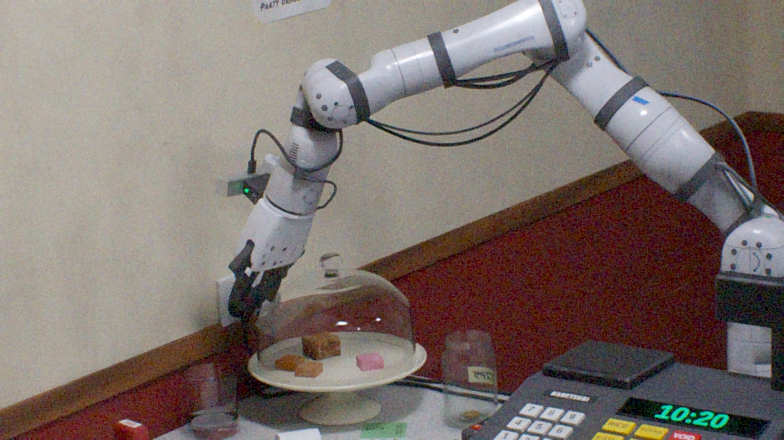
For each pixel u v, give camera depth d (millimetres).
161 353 2847
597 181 3825
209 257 2925
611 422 2303
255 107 2975
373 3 3189
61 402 2687
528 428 2340
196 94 2863
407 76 2570
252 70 2960
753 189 2549
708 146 2575
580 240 3811
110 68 2710
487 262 3547
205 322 2932
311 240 3121
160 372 2849
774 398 2309
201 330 2918
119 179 2749
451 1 3369
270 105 3003
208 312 2935
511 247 3608
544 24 2570
